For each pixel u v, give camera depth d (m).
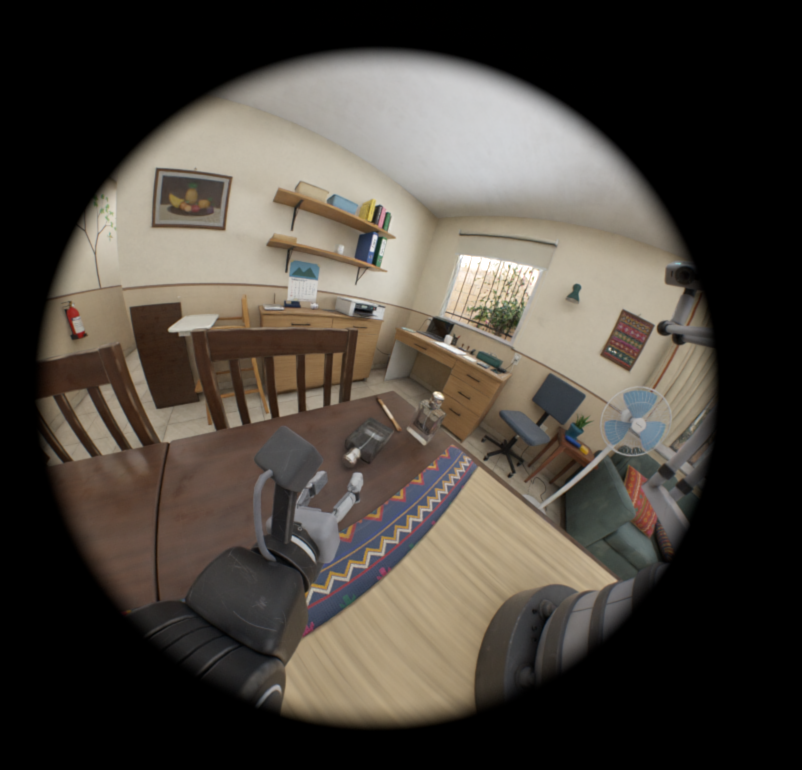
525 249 1.118
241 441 0.265
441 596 0.124
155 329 0.730
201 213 0.589
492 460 1.404
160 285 0.656
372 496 0.251
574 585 0.104
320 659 0.059
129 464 0.133
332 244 1.295
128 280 0.480
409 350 2.281
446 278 1.870
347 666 0.057
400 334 1.906
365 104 0.373
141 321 0.640
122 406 0.159
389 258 1.713
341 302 1.541
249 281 1.075
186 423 0.917
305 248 1.039
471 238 1.481
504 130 0.336
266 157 0.584
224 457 0.227
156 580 0.061
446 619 0.101
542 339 1.237
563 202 0.600
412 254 1.848
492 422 1.755
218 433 0.260
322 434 0.340
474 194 1.028
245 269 1.006
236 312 1.135
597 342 0.863
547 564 0.144
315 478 0.190
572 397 0.989
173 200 0.425
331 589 0.128
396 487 0.274
